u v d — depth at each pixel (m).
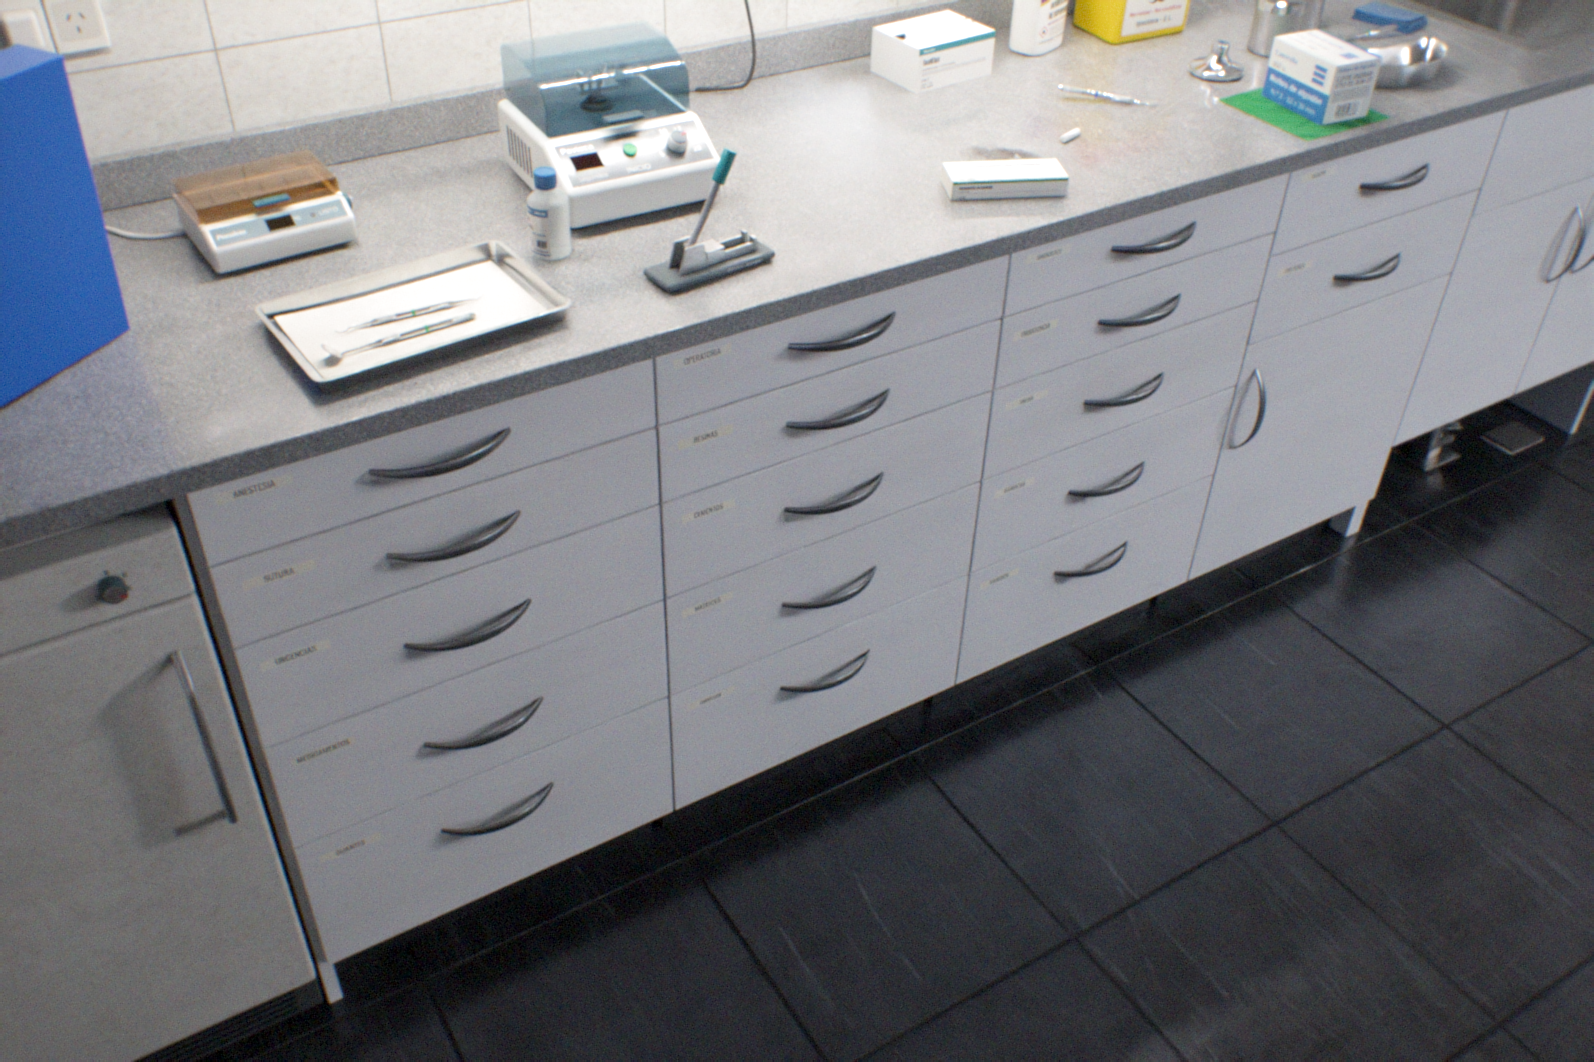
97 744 1.437
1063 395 1.983
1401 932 2.008
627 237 1.679
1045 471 2.057
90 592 1.342
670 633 1.814
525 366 1.448
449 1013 1.873
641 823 1.996
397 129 1.838
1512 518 2.782
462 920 1.988
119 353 1.450
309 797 1.636
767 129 1.942
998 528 2.071
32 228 1.334
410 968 1.925
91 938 1.570
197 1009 1.718
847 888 2.047
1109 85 2.100
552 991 1.903
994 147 1.911
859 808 2.165
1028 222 1.734
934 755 2.254
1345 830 2.152
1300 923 2.016
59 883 1.506
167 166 1.710
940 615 2.111
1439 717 2.346
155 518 1.367
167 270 1.590
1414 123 2.028
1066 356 1.940
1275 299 2.133
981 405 1.900
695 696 1.909
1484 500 2.827
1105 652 2.452
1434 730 2.322
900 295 1.708
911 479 1.905
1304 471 2.460
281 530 1.423
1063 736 2.293
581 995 1.899
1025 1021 1.883
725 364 1.619
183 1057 1.772
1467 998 1.928
